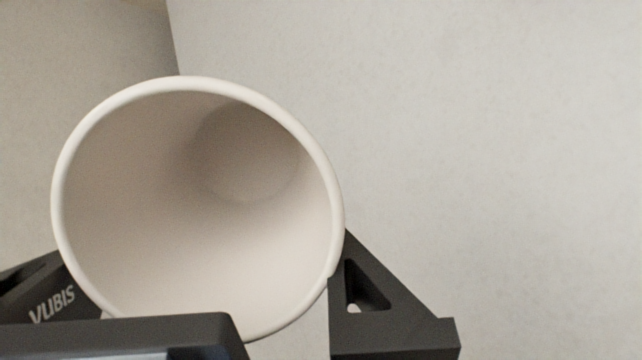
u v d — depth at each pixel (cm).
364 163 55.9
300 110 64.0
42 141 72.3
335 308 11.6
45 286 11.7
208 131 20.0
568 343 39.9
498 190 44.7
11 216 64.7
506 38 44.8
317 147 11.4
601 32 39.2
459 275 47.0
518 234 43.2
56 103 76.7
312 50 62.9
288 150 20.3
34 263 12.8
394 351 10.7
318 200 14.5
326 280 12.4
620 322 37.4
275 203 20.1
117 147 13.4
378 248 54.0
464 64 47.6
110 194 14.0
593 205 39.1
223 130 20.0
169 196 17.5
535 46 42.9
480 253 45.6
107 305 12.6
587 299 39.1
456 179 47.7
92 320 9.1
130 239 14.6
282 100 66.6
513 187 43.7
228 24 76.6
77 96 80.0
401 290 11.9
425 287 49.6
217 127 19.9
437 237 48.9
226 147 20.2
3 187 65.5
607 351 37.9
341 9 59.6
